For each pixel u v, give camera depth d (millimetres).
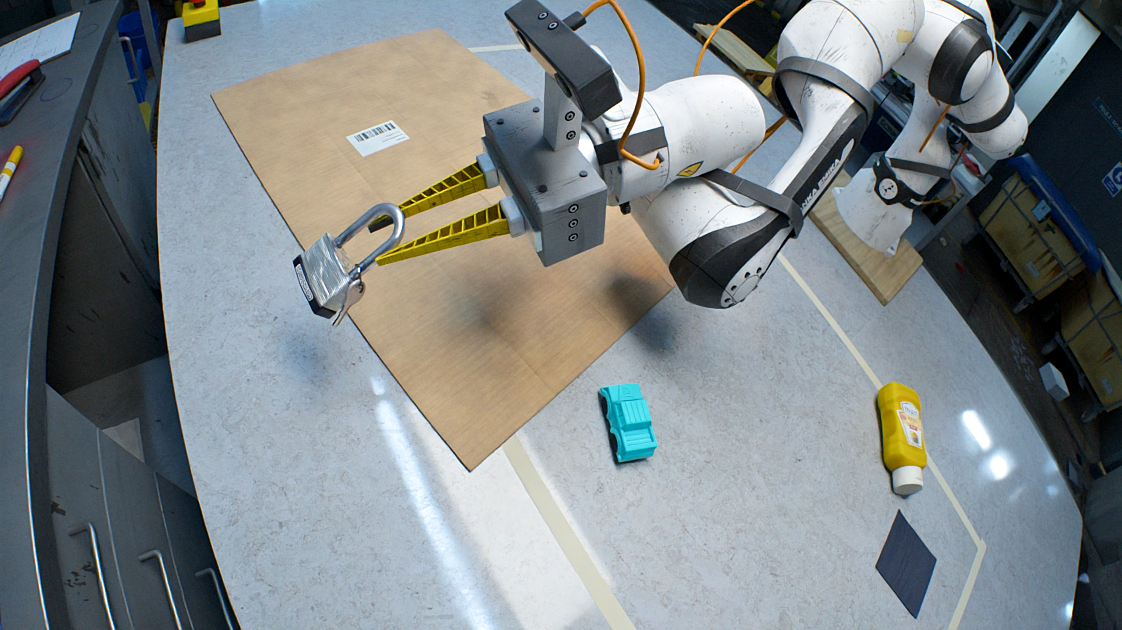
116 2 608
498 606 337
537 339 485
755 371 554
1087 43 3225
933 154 650
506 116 375
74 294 657
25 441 239
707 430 487
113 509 388
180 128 503
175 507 581
